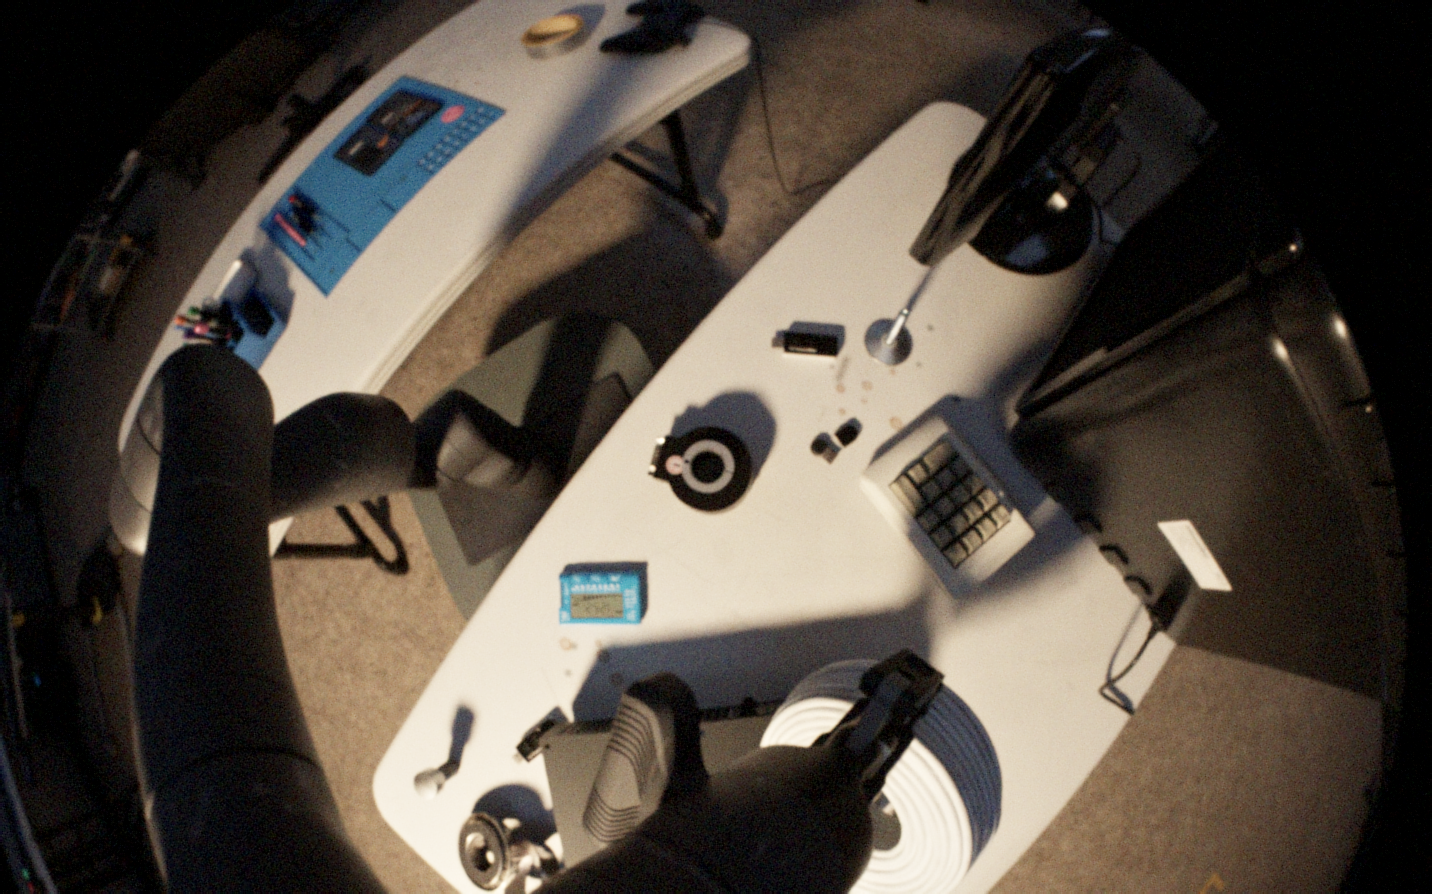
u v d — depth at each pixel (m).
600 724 0.594
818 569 0.571
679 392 0.573
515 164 0.571
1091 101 0.179
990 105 0.996
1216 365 0.184
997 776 0.312
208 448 0.174
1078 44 0.126
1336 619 0.179
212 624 0.139
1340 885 0.893
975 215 0.342
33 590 1.381
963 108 0.491
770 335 0.557
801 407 0.560
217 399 0.193
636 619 0.583
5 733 1.010
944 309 0.531
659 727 0.216
